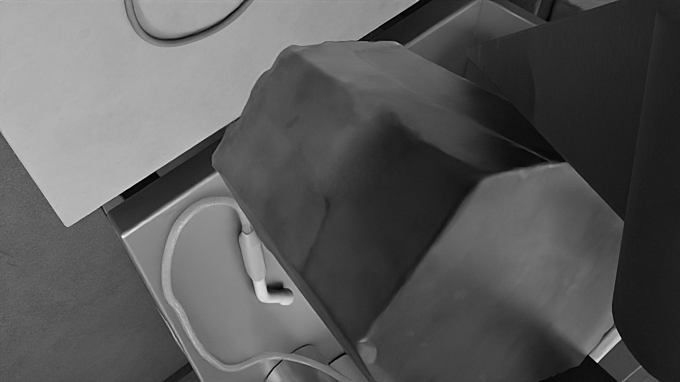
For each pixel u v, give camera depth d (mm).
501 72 79
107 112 386
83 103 369
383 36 567
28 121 353
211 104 441
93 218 1907
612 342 716
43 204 1738
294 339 873
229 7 392
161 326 2623
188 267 567
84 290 2119
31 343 2129
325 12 453
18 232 1748
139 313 2443
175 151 450
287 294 713
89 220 1902
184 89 414
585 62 54
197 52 400
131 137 413
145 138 422
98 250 2025
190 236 536
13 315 1972
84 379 2512
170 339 2752
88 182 415
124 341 2512
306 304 814
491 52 83
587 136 54
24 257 1830
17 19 309
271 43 438
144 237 495
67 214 423
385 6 494
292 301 719
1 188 1608
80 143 389
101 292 2189
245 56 431
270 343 825
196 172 504
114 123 395
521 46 71
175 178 504
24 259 1835
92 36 343
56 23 324
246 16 406
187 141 451
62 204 414
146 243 502
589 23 53
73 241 1919
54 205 410
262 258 598
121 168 426
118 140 407
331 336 971
